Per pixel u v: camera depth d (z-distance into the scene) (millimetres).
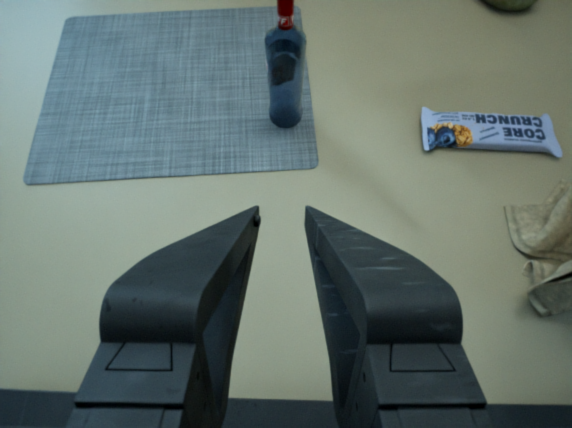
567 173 414
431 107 452
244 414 284
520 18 518
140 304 71
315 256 127
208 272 82
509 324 347
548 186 407
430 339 72
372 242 101
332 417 283
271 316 350
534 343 340
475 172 414
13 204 398
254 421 282
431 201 400
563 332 344
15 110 450
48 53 490
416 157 422
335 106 452
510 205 395
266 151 424
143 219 391
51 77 470
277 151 424
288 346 339
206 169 414
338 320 110
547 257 371
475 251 376
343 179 411
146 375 66
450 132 417
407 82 468
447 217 392
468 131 418
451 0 533
